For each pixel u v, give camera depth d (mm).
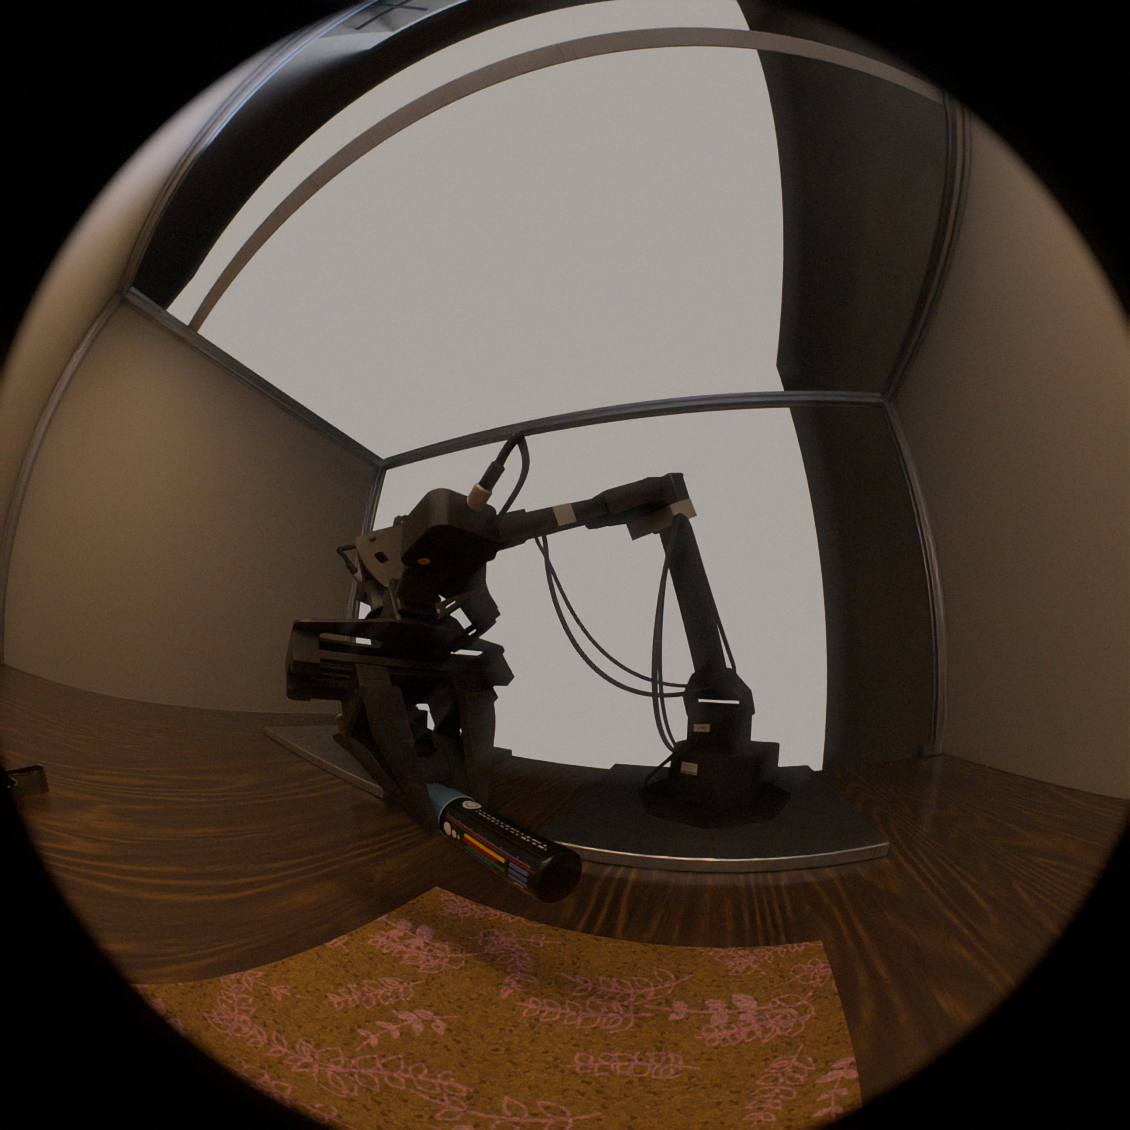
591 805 439
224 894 108
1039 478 212
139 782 158
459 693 209
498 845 122
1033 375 167
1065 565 173
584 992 120
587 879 271
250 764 364
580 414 884
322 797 351
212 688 559
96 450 262
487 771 185
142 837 94
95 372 199
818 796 388
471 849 129
